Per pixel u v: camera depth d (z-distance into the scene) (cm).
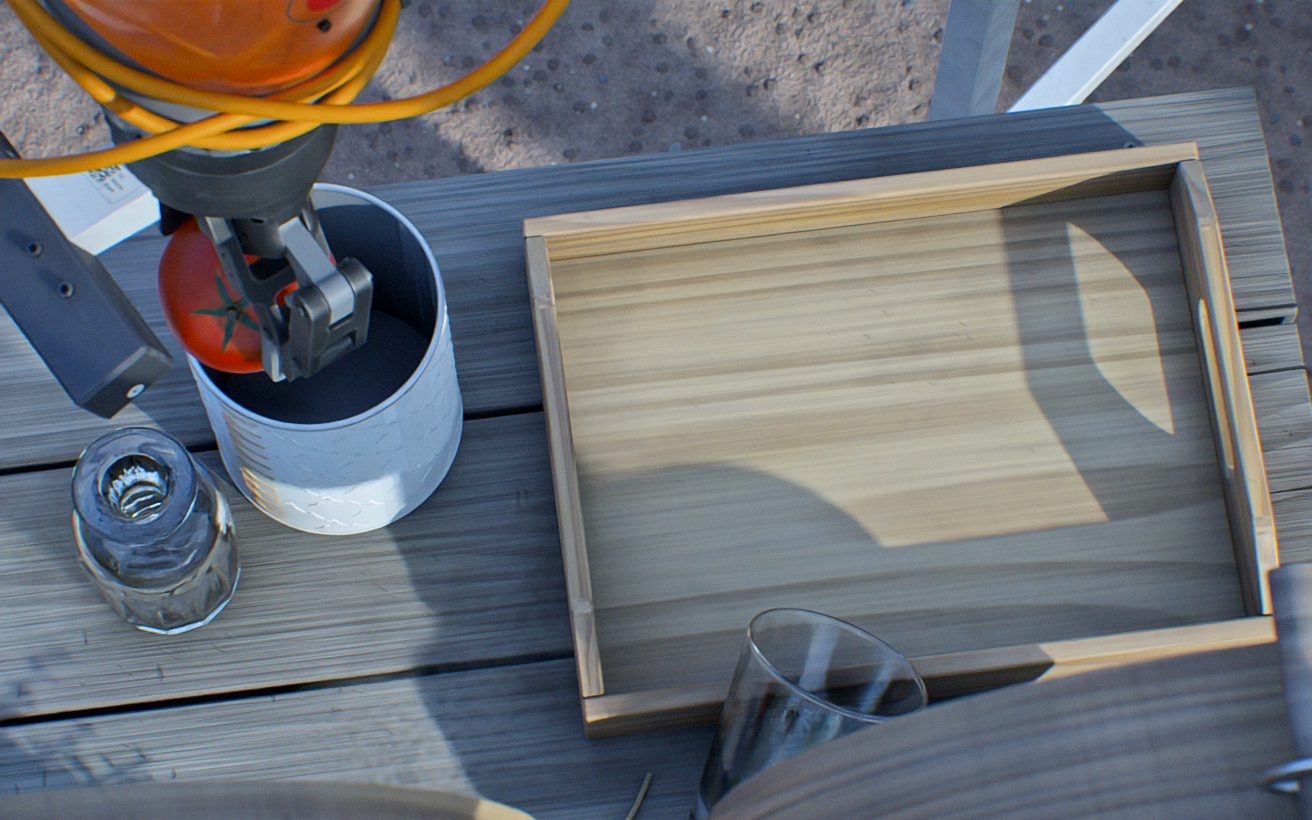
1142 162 168.2
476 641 165.6
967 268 170.1
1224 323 164.3
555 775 163.7
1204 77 260.2
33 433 168.6
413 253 158.8
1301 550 166.8
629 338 169.0
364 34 116.1
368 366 169.1
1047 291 169.7
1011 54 260.8
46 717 165.5
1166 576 165.6
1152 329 169.2
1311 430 168.6
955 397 168.2
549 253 169.3
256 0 106.5
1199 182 167.3
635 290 169.8
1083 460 167.3
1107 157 168.3
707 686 160.8
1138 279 169.9
